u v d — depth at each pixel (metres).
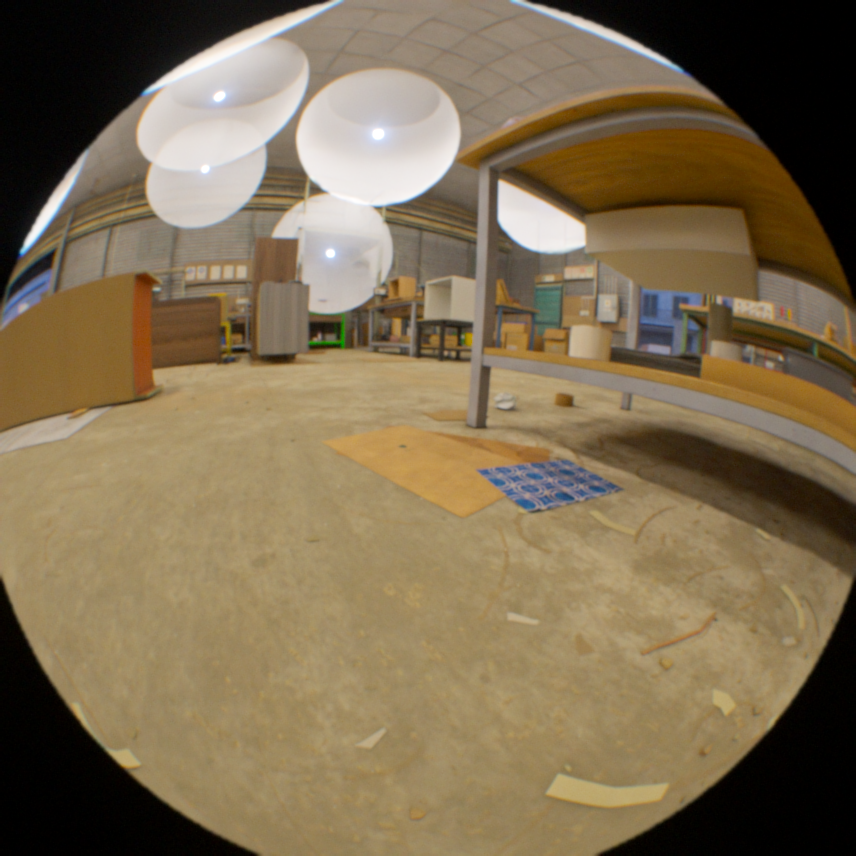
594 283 7.088
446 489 0.515
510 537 0.391
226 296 3.676
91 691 0.080
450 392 1.488
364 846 0.062
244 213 5.401
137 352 1.098
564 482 0.555
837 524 0.259
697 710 0.124
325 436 0.756
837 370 0.329
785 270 0.551
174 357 3.073
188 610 0.221
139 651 0.156
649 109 0.267
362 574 0.313
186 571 0.269
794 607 0.164
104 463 0.482
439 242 8.118
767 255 0.586
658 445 0.827
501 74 2.332
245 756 0.111
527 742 0.144
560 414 1.156
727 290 0.800
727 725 0.088
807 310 2.570
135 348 1.066
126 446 0.591
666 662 0.182
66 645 0.101
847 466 0.143
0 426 0.471
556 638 0.234
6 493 0.212
